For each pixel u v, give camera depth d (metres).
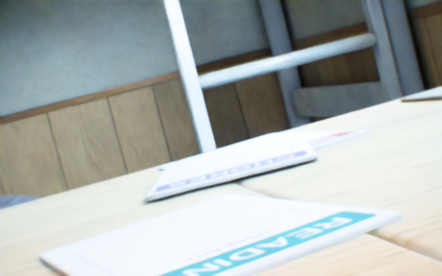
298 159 0.484
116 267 0.321
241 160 0.543
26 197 0.994
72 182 2.769
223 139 2.869
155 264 0.309
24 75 2.732
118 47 2.791
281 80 2.866
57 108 2.750
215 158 0.595
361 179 0.391
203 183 0.487
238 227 0.339
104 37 2.781
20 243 0.462
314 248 0.278
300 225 0.312
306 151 0.504
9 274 0.377
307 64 2.773
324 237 0.283
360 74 2.341
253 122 2.888
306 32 2.706
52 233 0.470
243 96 2.879
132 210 0.481
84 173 2.777
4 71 2.718
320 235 0.287
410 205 0.309
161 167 0.656
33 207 0.625
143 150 2.814
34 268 0.376
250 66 1.835
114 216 0.475
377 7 1.884
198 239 0.335
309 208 0.340
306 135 0.613
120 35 2.792
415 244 0.256
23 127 2.732
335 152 0.505
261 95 2.891
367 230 0.286
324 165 0.464
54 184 2.758
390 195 0.337
